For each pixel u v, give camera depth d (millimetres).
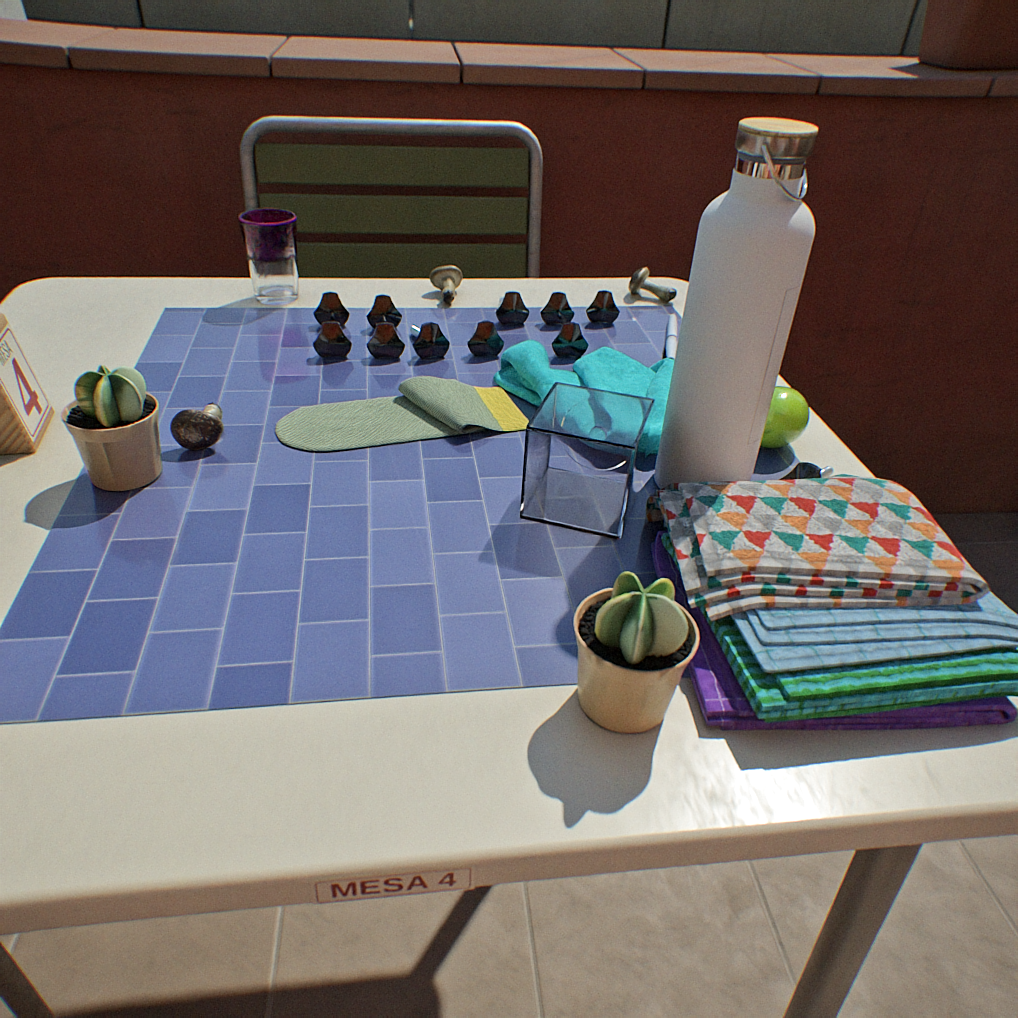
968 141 1521
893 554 500
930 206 1582
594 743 446
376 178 1334
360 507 619
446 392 738
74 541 571
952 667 460
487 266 1409
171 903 376
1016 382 1821
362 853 388
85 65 1309
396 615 522
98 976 1056
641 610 408
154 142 1396
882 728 462
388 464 671
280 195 1326
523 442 710
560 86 1389
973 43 1481
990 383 1816
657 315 964
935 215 1592
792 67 1489
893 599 484
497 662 492
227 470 653
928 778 437
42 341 834
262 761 428
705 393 588
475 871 393
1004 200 1589
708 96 1436
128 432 594
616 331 920
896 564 492
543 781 425
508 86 1398
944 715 461
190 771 422
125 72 1336
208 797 410
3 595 524
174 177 1429
